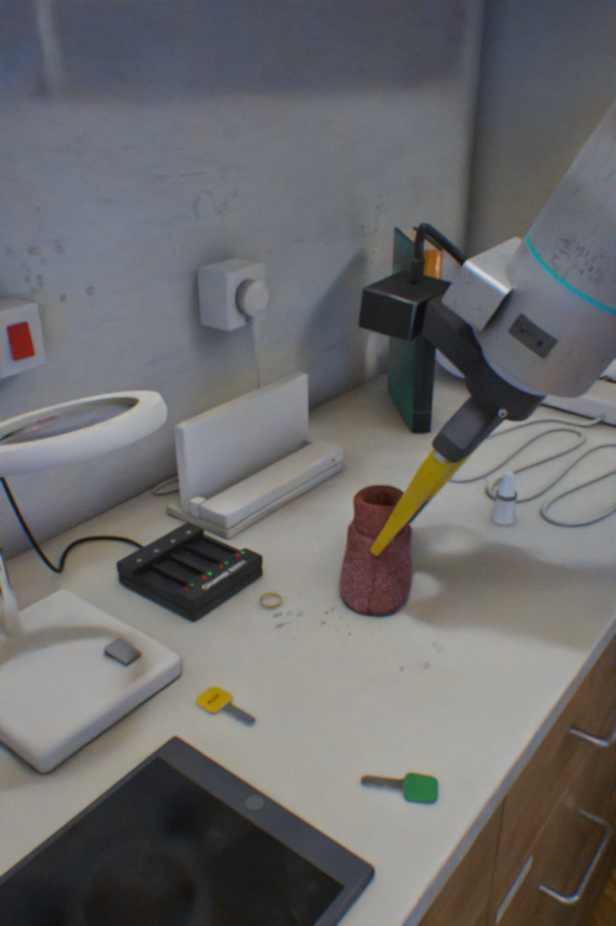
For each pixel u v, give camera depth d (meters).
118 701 0.566
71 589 0.723
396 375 1.091
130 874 0.455
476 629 0.667
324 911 0.434
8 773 0.533
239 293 0.859
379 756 0.544
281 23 0.865
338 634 0.662
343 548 0.782
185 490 0.809
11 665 0.597
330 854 0.466
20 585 0.729
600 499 0.869
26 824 0.496
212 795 0.504
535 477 0.917
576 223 0.472
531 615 0.684
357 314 1.139
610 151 0.451
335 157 1.002
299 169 0.954
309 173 0.970
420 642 0.652
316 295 1.049
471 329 0.593
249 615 0.686
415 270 0.597
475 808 0.505
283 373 1.039
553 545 0.785
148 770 0.523
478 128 1.256
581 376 0.525
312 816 0.500
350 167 1.032
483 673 0.619
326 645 0.650
